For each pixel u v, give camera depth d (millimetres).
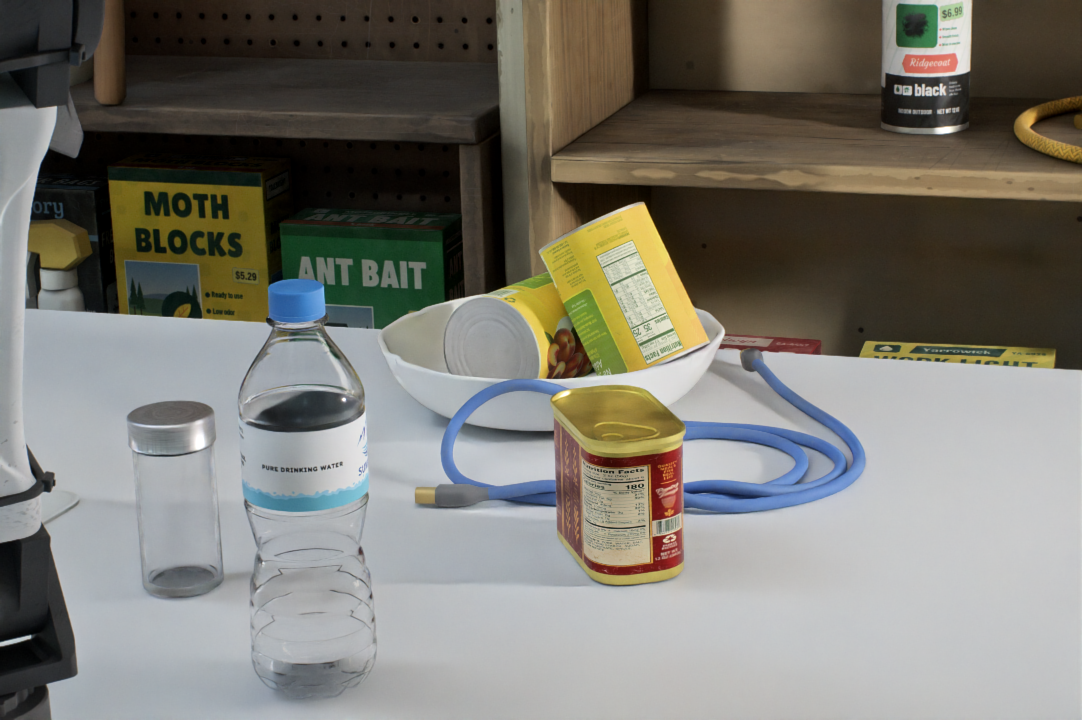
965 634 1193
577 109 1802
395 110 2048
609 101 1886
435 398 1506
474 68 2247
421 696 1141
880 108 1882
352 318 2316
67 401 1622
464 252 2051
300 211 2356
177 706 1139
